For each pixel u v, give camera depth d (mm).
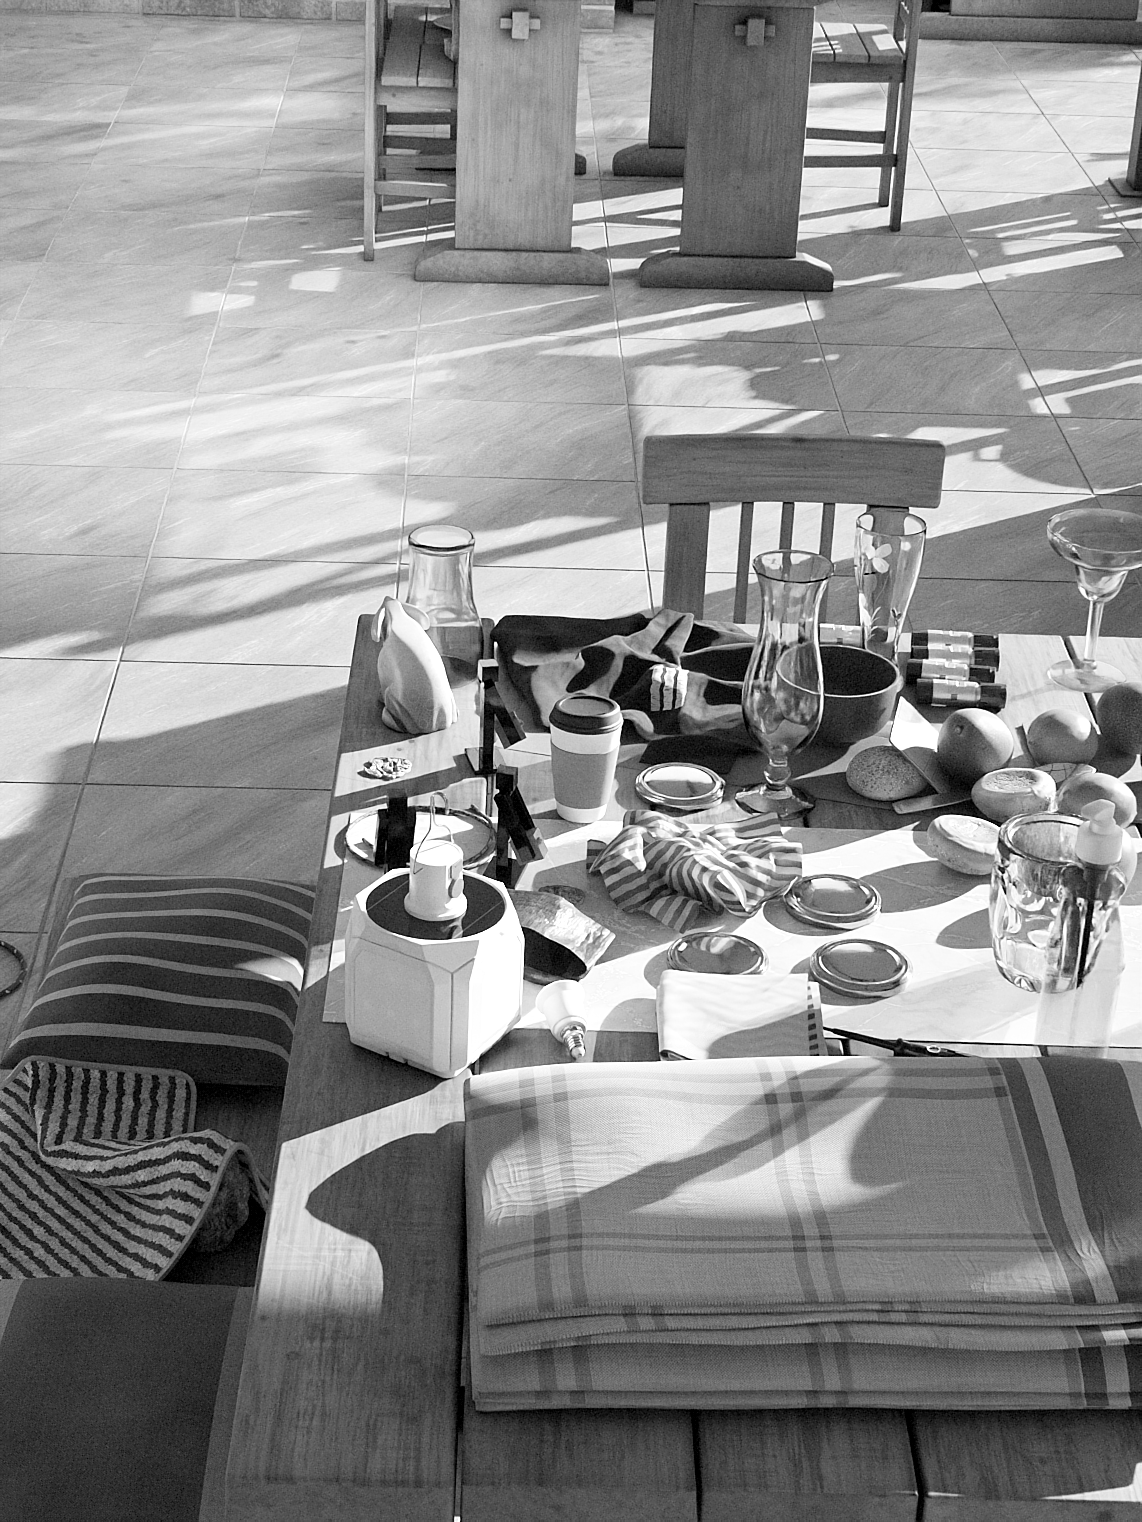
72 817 4159
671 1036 2168
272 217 7052
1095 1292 1845
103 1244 2473
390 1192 2017
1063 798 2524
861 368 6151
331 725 4463
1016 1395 1816
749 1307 1818
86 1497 2087
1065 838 2303
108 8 9056
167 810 4185
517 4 6341
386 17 7141
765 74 6427
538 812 2551
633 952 2331
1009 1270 1874
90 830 4120
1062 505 5448
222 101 8112
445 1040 2132
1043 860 2231
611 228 7071
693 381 6032
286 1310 1891
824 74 6940
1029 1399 1812
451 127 7473
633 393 5948
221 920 2839
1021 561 5183
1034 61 8966
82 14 9067
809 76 6434
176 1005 2714
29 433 5603
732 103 6454
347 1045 2190
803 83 6440
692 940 2331
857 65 6943
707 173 6525
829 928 2376
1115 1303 1837
